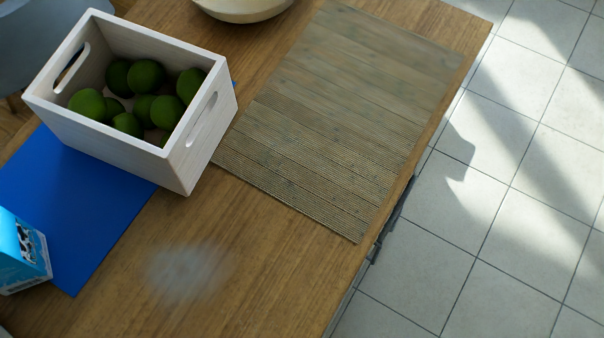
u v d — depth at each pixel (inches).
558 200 74.44
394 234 72.92
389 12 43.85
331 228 36.12
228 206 37.03
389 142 38.76
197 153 35.84
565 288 69.34
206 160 37.89
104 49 39.03
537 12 88.33
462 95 81.95
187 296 34.49
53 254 35.75
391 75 41.18
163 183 36.70
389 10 43.93
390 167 37.92
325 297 34.26
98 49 38.38
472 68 83.99
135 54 38.72
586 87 82.04
